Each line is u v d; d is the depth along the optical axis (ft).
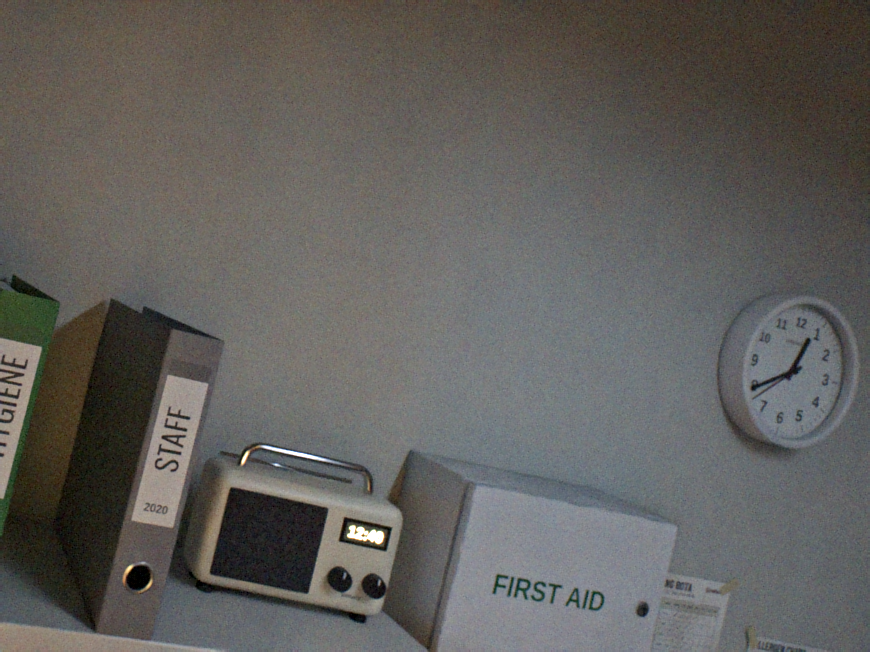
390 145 4.031
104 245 3.687
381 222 4.031
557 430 4.326
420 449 4.123
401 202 4.056
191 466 2.804
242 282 3.858
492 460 4.230
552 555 3.736
